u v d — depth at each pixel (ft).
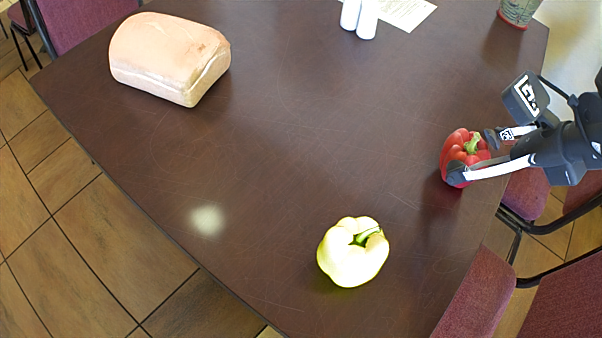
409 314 1.500
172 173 1.945
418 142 2.098
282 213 1.816
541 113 1.099
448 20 2.974
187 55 2.008
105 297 3.838
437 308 1.509
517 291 3.851
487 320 2.272
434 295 1.549
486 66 2.593
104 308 3.754
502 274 2.484
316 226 1.776
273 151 2.042
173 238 1.723
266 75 2.414
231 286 1.588
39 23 3.103
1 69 6.466
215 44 2.139
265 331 3.710
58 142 5.219
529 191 2.960
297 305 1.540
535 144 1.151
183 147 2.050
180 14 2.888
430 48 2.677
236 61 2.500
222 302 3.899
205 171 1.957
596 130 0.838
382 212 1.822
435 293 1.555
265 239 1.732
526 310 3.675
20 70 6.393
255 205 1.841
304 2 3.007
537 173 3.077
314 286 1.594
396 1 3.105
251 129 2.134
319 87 2.353
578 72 3.856
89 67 2.494
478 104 2.318
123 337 3.566
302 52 2.570
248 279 1.610
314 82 2.381
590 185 2.349
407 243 1.717
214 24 2.783
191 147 2.051
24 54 6.732
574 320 1.522
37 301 3.692
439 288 1.569
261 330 3.723
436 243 1.712
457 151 1.717
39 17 3.077
